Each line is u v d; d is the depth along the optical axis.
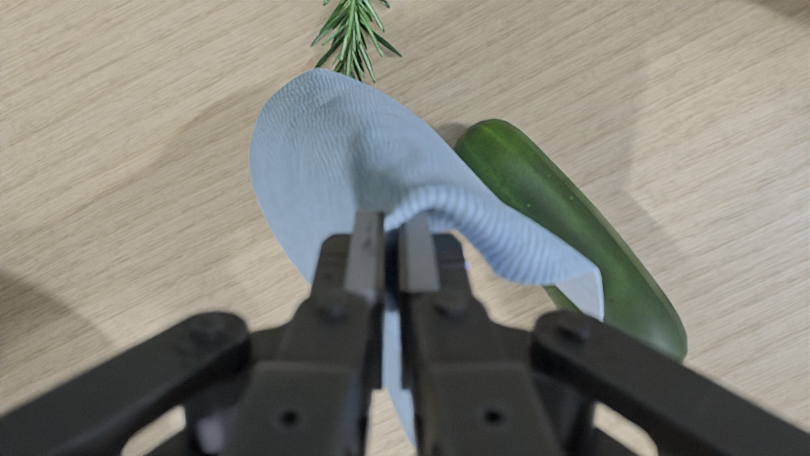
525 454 0.064
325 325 0.094
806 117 0.319
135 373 0.083
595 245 0.280
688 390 0.081
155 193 0.332
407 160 0.161
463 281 0.116
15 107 0.333
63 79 0.332
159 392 0.080
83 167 0.333
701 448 0.074
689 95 0.320
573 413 0.092
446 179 0.152
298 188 0.201
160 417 0.081
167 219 0.332
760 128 0.319
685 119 0.321
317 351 0.088
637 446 0.327
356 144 0.175
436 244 0.130
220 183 0.330
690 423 0.076
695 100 0.320
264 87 0.328
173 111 0.330
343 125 0.193
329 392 0.073
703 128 0.321
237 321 0.094
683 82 0.320
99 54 0.330
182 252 0.332
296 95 0.247
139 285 0.334
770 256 0.321
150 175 0.332
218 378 0.088
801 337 0.322
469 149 0.287
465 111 0.325
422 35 0.324
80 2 0.330
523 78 0.323
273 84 0.328
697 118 0.320
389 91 0.326
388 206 0.140
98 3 0.330
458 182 0.153
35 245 0.335
